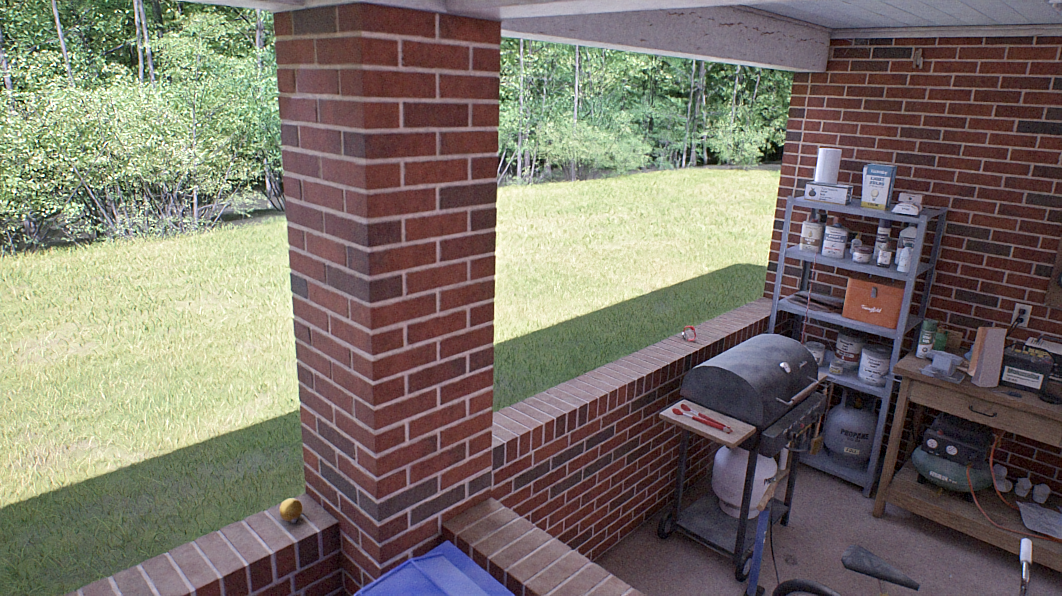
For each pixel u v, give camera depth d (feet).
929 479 11.078
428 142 5.340
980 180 11.173
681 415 9.465
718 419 9.387
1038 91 10.408
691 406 9.752
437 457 6.216
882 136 12.131
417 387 5.843
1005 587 9.919
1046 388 10.103
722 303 25.043
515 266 32.051
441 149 5.451
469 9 4.971
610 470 9.976
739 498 10.505
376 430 5.625
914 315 12.295
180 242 40.860
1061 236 10.475
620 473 10.215
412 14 4.972
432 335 5.836
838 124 12.622
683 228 43.537
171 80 71.799
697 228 43.759
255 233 42.922
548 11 4.901
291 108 5.608
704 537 10.270
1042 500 10.948
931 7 9.104
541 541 6.269
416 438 5.982
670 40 8.704
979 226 11.312
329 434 6.226
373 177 5.041
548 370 18.756
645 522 11.203
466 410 6.378
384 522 5.918
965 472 10.773
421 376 5.848
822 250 12.209
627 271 30.766
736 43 9.951
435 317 5.821
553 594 5.603
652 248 36.491
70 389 17.609
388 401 5.638
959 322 11.780
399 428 5.797
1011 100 10.668
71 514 11.724
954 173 11.423
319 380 6.162
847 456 12.415
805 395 9.607
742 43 10.080
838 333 12.775
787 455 12.775
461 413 6.322
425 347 5.805
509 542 6.239
